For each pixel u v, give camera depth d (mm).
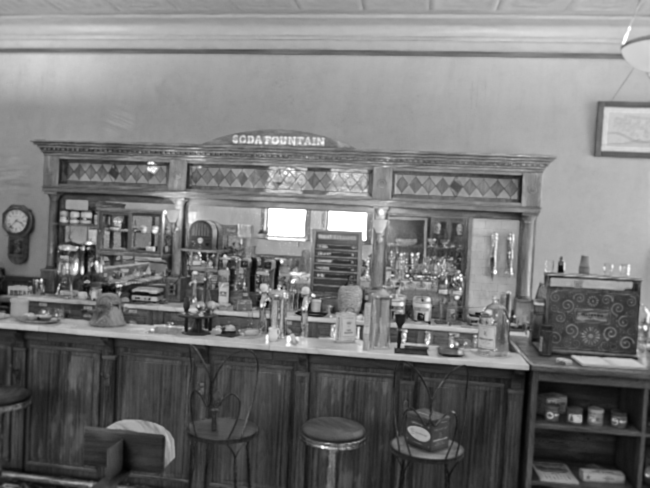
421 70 6160
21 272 6827
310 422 3153
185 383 3698
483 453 3456
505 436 3434
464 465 3473
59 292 6677
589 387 3661
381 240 6080
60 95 6717
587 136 5948
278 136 6127
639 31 5811
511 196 5881
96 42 6645
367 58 6234
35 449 3848
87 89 6671
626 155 5874
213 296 6459
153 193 6375
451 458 2830
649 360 3571
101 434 1235
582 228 5972
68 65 6697
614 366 3302
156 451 1219
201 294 6055
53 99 6730
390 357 3416
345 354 3451
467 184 6088
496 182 6048
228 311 5926
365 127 6252
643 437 3265
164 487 3742
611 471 3408
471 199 6086
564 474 3450
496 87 6060
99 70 6647
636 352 3563
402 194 6027
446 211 6105
